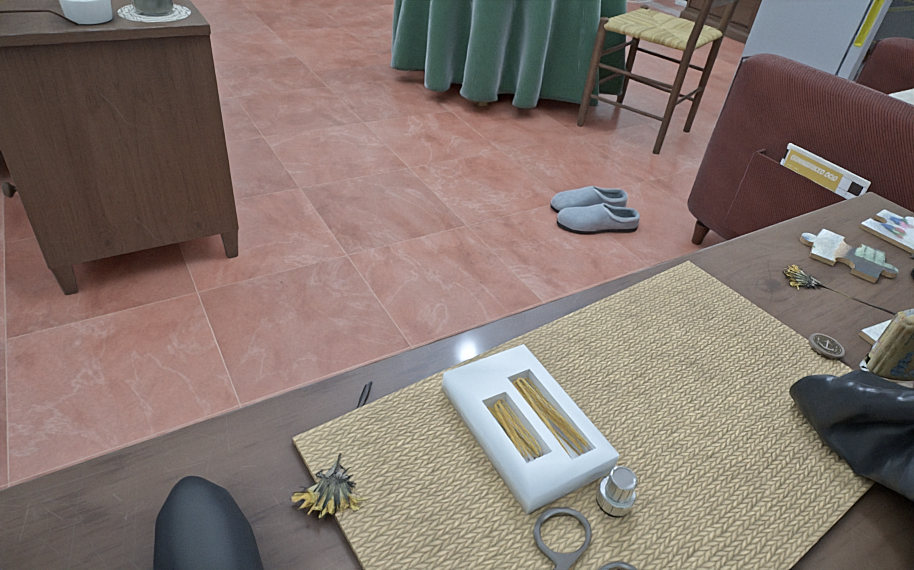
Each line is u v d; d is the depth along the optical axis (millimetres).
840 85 1422
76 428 1162
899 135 1312
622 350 432
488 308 1566
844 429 369
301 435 348
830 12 2144
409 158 2190
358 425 357
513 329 444
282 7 3555
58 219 1332
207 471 328
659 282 503
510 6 2368
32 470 1085
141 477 322
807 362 441
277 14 3434
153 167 1374
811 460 370
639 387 405
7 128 1185
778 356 443
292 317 1466
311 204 1879
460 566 296
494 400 369
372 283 1600
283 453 342
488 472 341
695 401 399
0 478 1067
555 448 339
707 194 1776
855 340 474
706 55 3649
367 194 1960
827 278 540
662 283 502
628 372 415
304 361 1357
